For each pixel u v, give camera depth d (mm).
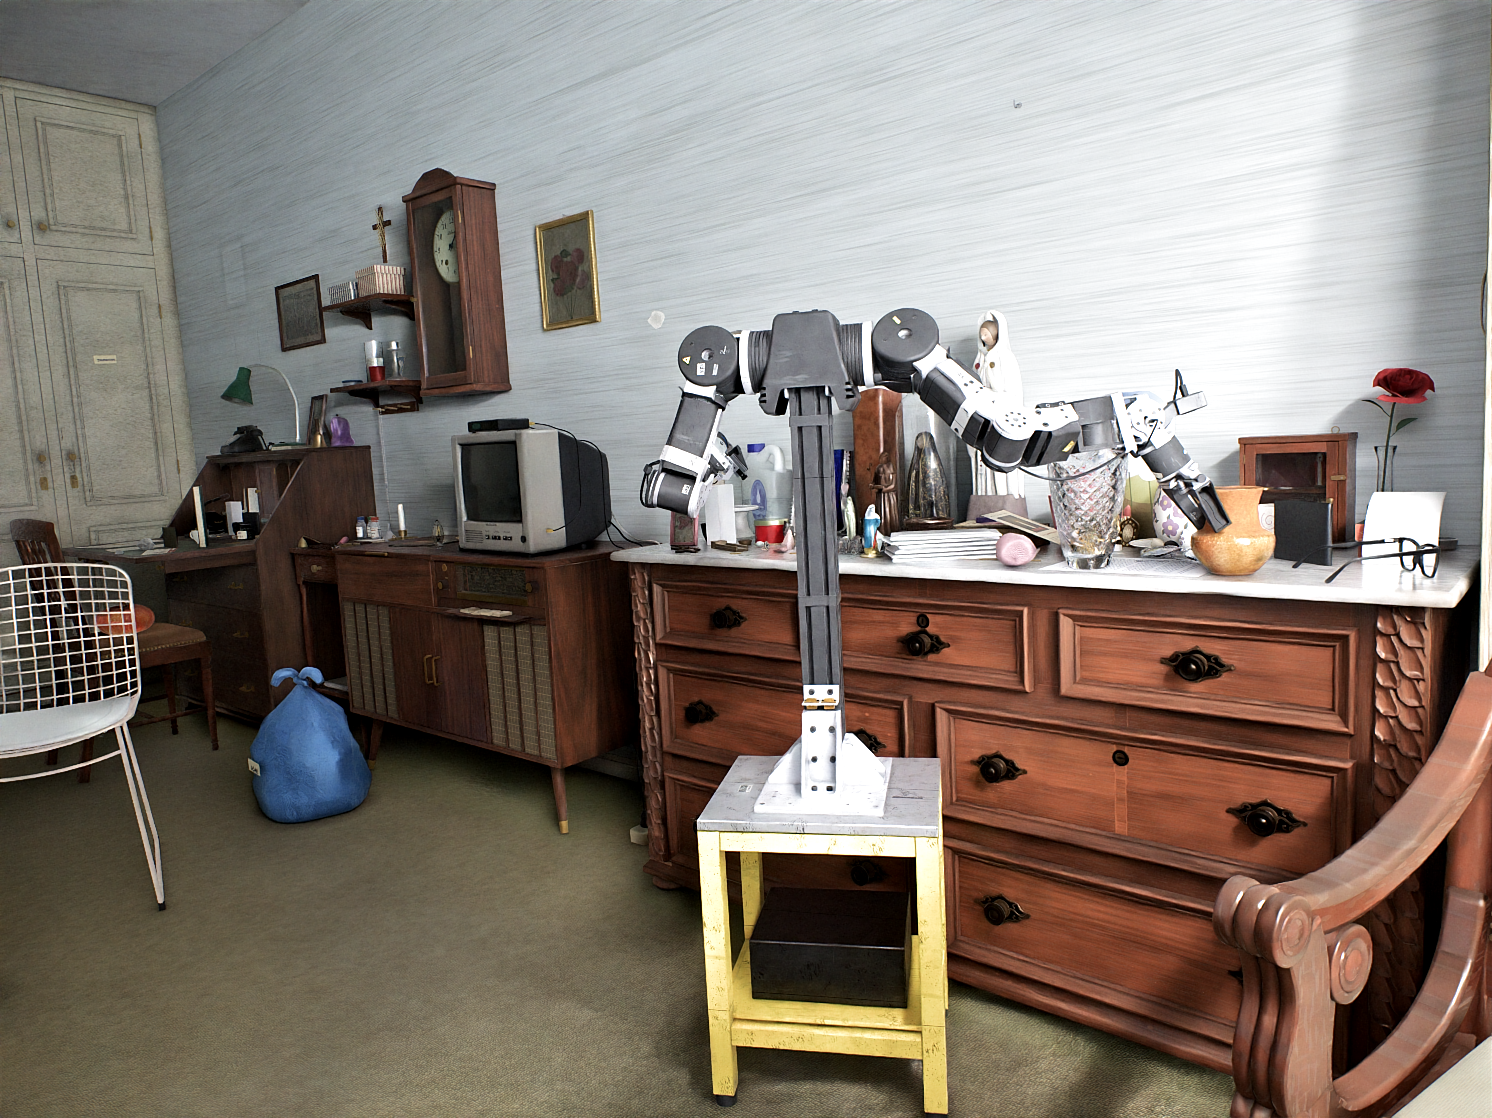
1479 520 1692
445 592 2971
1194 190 1917
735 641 2137
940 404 1511
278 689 3738
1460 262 1666
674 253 2805
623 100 2862
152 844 2864
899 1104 1589
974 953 1835
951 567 1754
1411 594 1305
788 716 2075
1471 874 1079
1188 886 1582
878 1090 1626
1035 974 1756
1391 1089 980
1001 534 1834
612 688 2831
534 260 3199
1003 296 2192
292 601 3766
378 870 2598
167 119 4838
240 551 3653
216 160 4555
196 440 5072
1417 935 1373
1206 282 1923
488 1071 1731
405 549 3182
